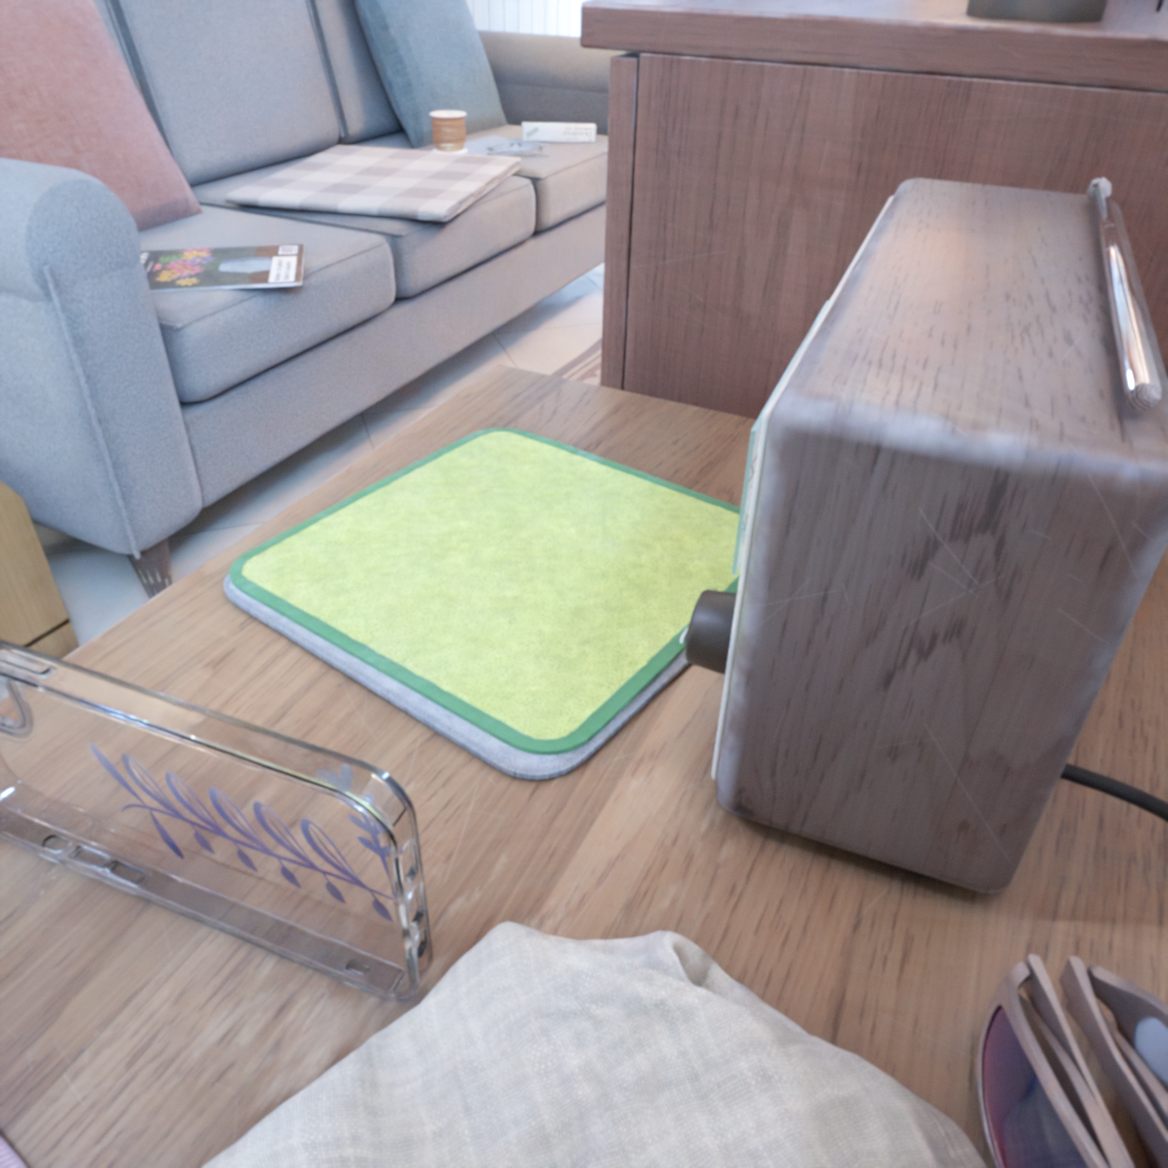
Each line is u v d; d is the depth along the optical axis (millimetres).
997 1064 215
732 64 518
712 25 512
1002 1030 216
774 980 255
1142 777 319
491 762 317
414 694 343
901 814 262
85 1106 225
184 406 1379
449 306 1911
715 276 586
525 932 235
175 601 391
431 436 520
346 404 1696
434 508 447
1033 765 237
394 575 401
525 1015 221
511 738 322
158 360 1261
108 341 1180
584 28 543
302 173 1931
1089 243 319
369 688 348
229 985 251
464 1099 219
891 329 247
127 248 1173
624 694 342
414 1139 216
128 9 1702
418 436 520
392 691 344
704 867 286
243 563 407
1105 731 337
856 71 493
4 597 1247
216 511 1707
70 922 266
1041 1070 196
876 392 213
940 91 481
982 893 280
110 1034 240
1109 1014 249
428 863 285
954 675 231
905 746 249
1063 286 280
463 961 240
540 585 397
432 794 308
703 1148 197
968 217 345
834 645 240
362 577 399
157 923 266
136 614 384
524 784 312
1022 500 201
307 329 1512
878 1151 199
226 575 407
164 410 1290
